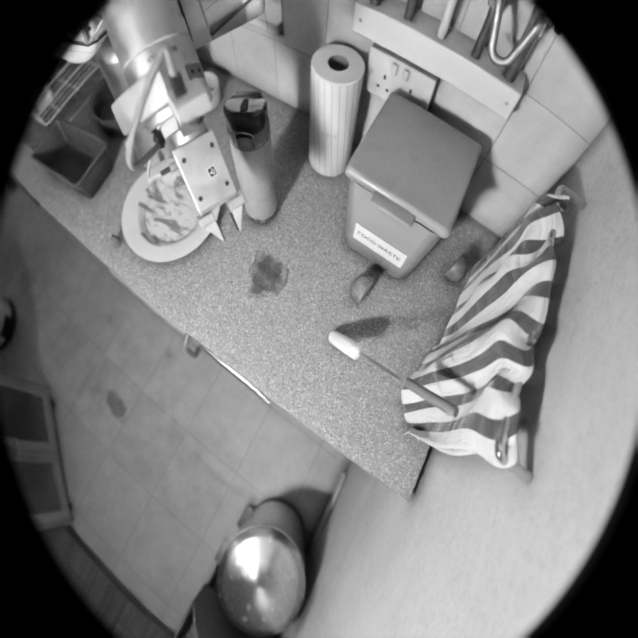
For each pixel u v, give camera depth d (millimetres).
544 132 499
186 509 1326
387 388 622
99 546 1242
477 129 578
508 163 589
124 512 1298
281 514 1132
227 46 769
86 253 1640
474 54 439
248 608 830
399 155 512
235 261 680
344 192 747
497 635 237
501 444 315
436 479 532
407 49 483
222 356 620
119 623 1148
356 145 791
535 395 370
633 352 235
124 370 1477
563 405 311
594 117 416
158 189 713
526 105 486
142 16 286
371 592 546
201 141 385
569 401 304
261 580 852
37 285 1568
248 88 830
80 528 1254
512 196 638
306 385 614
